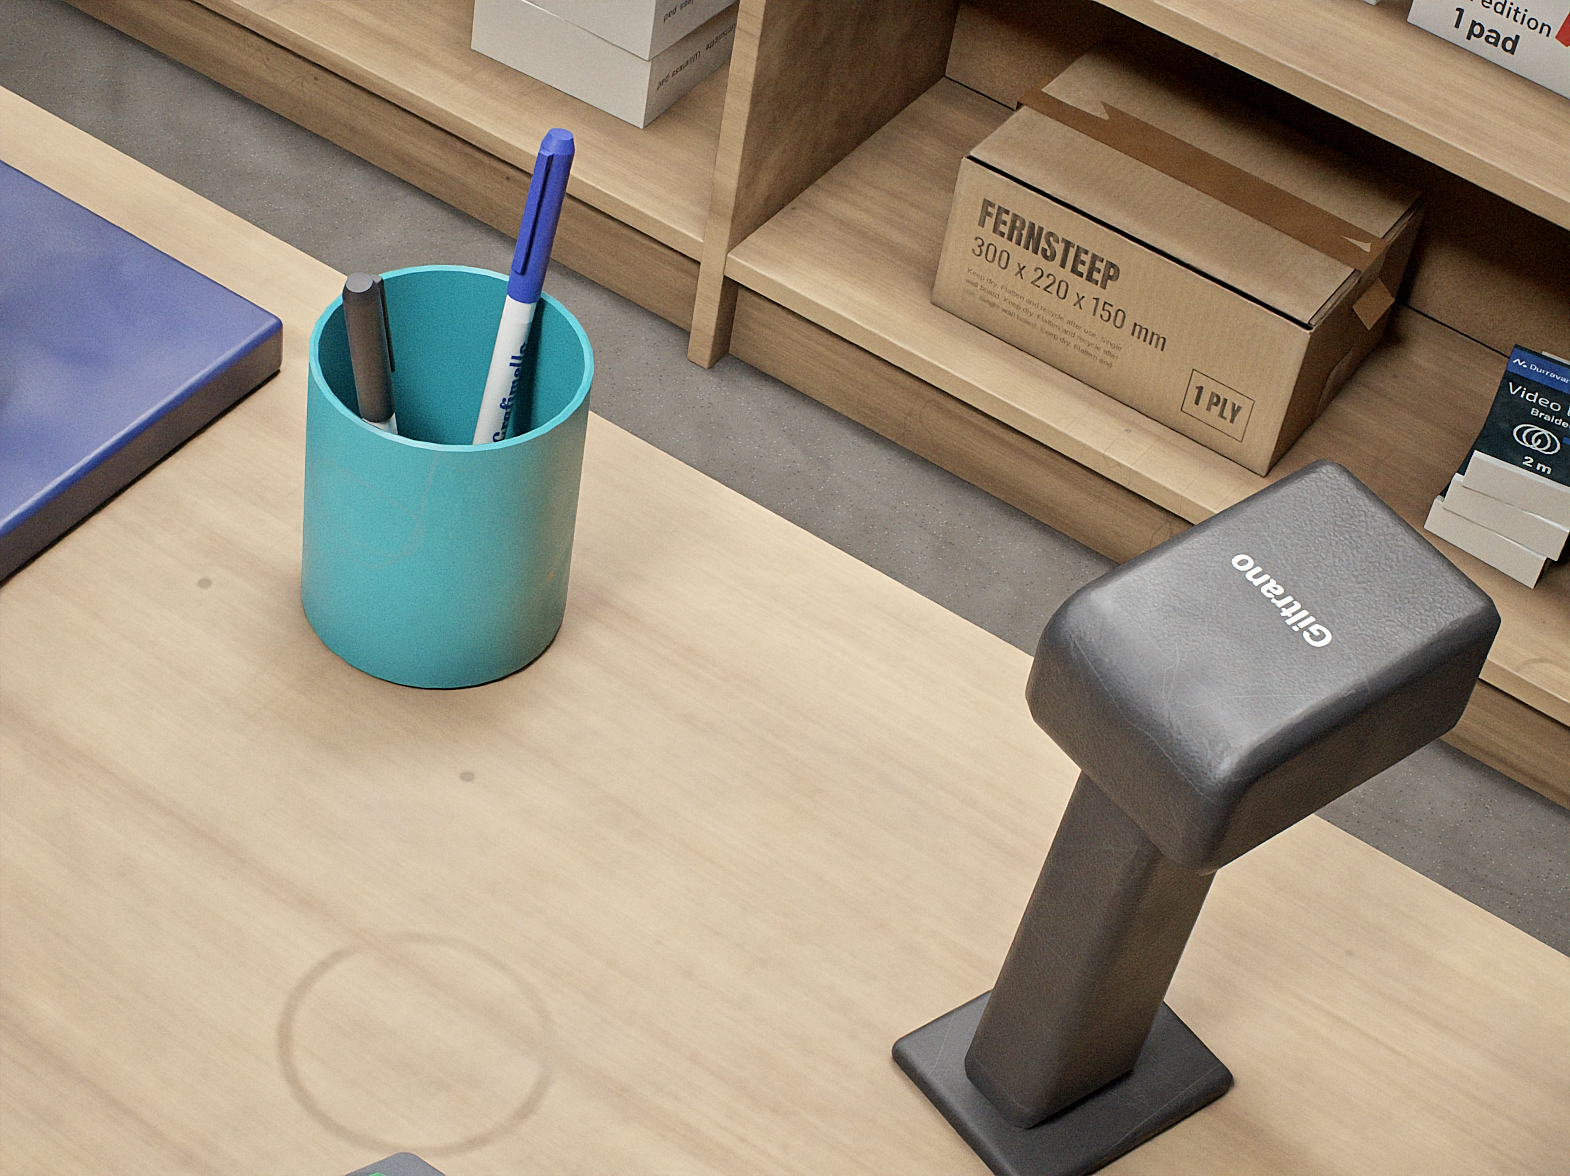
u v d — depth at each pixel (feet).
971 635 2.987
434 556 2.710
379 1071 2.518
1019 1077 2.501
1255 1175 2.556
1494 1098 2.648
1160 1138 2.573
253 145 8.350
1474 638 2.265
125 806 2.688
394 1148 2.464
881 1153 2.525
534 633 2.849
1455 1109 2.634
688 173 7.852
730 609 2.969
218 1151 2.438
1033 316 7.412
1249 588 2.267
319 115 8.371
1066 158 7.279
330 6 8.203
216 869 2.651
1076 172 7.242
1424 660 2.238
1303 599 2.262
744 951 2.664
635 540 3.022
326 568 2.787
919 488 7.674
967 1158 2.533
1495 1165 2.594
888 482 7.675
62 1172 2.401
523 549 2.745
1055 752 2.887
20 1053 2.479
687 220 7.707
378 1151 2.460
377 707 2.815
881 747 2.863
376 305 2.511
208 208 3.317
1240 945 2.742
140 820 2.679
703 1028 2.597
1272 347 7.035
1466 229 7.617
